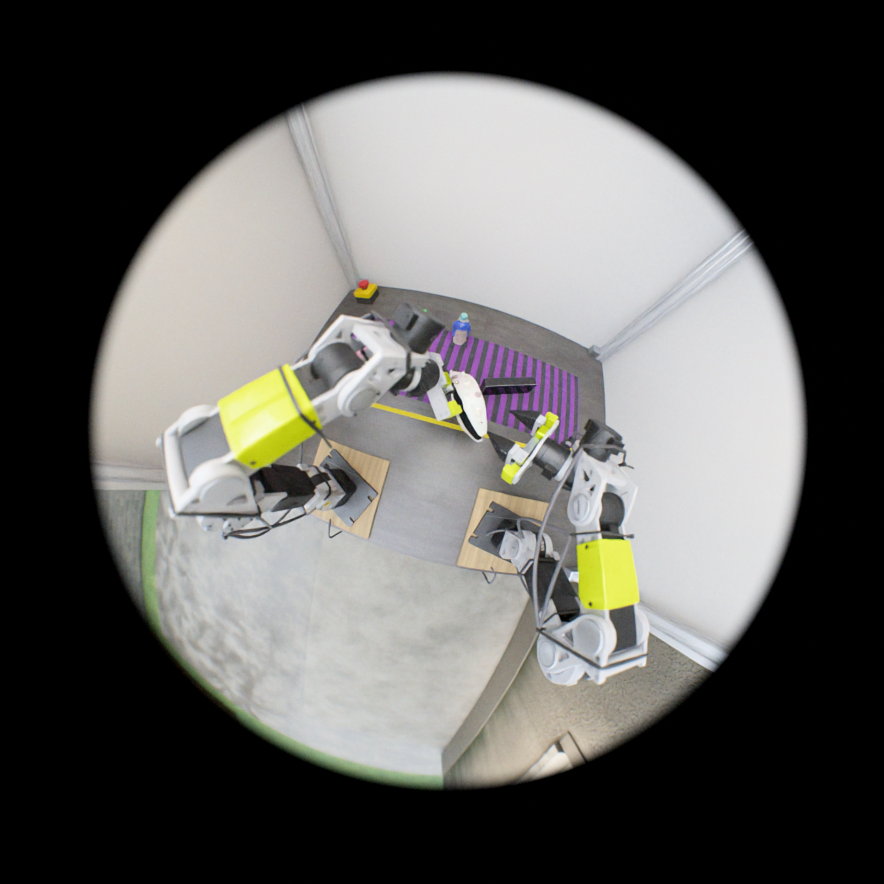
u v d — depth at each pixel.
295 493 0.209
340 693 0.734
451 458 0.486
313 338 0.534
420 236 0.395
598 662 0.070
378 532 0.429
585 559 0.156
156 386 0.121
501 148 0.144
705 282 0.158
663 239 0.166
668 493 0.261
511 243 0.360
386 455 0.476
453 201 0.282
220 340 0.229
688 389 0.248
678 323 0.265
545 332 0.613
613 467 0.214
